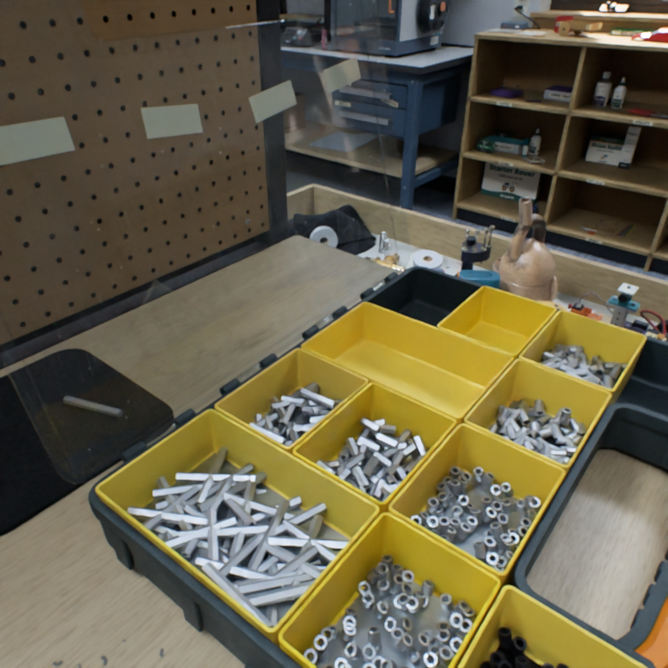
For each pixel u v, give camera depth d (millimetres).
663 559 389
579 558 389
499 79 3037
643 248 2679
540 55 2908
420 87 2709
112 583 374
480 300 594
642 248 2679
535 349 519
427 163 3142
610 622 353
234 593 331
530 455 393
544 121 3023
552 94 2787
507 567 322
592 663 298
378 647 320
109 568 383
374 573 350
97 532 406
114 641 343
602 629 349
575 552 392
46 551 394
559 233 2867
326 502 387
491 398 458
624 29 2618
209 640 343
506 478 414
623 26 2643
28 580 377
